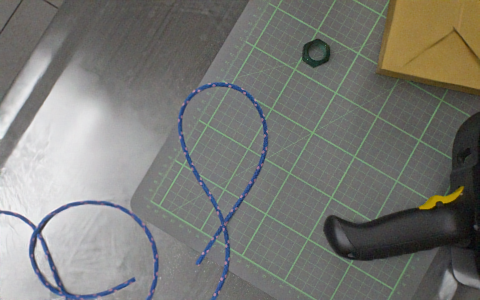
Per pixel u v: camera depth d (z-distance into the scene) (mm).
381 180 546
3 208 552
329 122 553
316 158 550
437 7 499
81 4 567
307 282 537
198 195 547
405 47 496
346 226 512
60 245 548
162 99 561
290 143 552
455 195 498
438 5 499
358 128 552
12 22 1387
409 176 546
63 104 563
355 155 549
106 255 546
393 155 549
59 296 542
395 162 548
